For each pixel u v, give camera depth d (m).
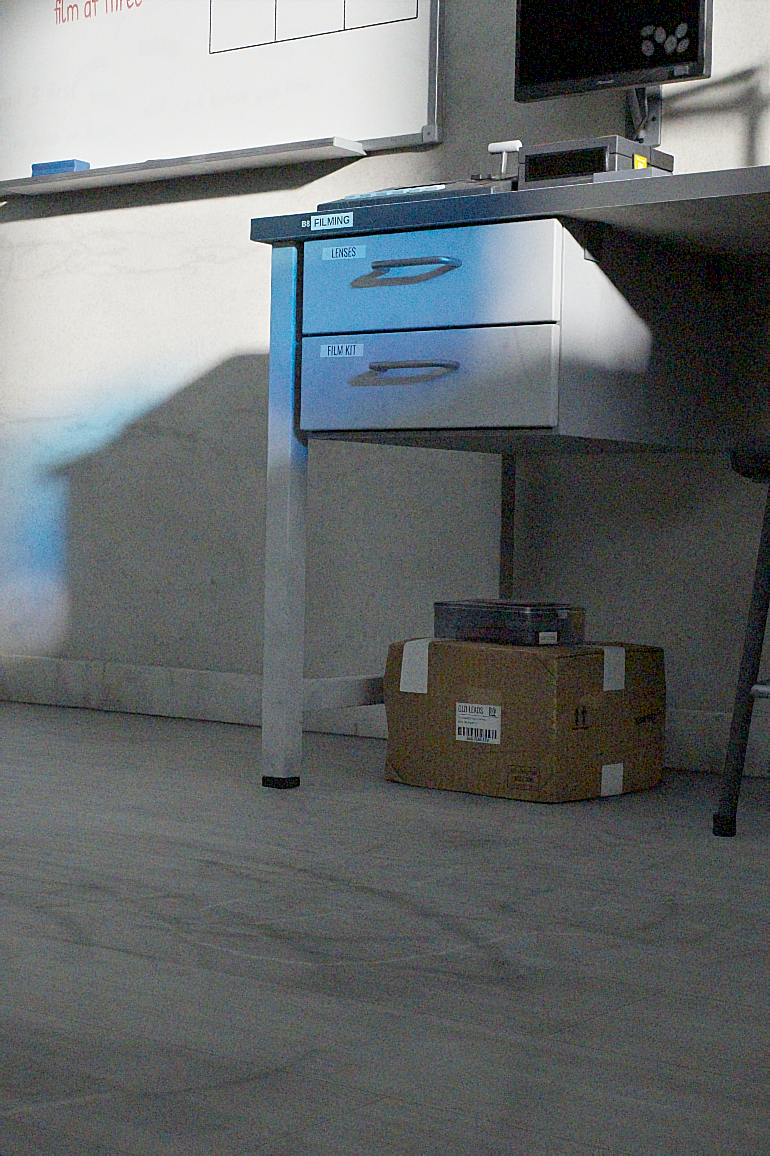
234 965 1.522
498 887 1.879
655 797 2.547
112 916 1.702
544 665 2.457
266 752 2.563
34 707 3.595
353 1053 1.275
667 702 2.876
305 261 2.506
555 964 1.550
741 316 2.799
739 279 2.718
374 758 2.912
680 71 2.716
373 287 2.441
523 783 2.477
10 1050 1.264
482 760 2.522
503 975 1.508
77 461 3.614
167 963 1.524
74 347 3.617
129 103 3.502
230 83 3.357
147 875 1.903
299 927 1.672
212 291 3.410
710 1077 1.236
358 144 3.175
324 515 3.263
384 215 2.415
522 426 2.313
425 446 2.696
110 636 3.566
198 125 3.403
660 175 2.262
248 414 3.362
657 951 1.606
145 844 2.087
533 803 2.466
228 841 2.119
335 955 1.565
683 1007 1.418
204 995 1.423
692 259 2.559
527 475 3.020
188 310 3.444
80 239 3.605
